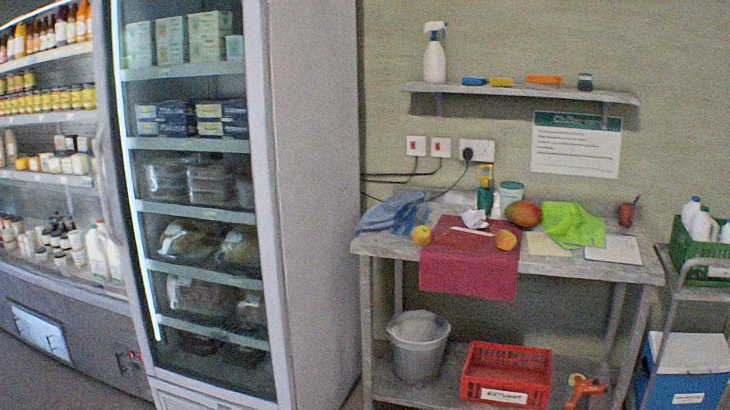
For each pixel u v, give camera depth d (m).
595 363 2.111
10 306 2.455
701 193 1.836
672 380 1.655
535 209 1.858
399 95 2.182
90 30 1.923
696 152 1.800
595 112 1.918
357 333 2.299
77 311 2.148
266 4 1.333
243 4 1.305
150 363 1.894
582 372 2.060
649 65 1.779
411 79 2.143
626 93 1.812
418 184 2.274
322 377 1.931
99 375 2.268
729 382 1.982
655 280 1.470
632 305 2.084
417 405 1.965
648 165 1.897
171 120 1.536
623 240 1.730
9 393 2.067
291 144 1.539
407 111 2.192
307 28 1.563
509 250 1.705
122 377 2.186
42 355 2.484
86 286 2.078
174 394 1.929
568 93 1.755
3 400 1.987
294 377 1.699
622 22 1.769
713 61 1.657
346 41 1.880
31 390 2.150
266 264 1.528
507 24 1.938
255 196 1.471
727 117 1.699
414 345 1.994
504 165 2.116
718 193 1.804
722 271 1.483
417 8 2.041
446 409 1.924
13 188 3.093
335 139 1.865
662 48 1.737
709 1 1.576
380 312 2.542
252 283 1.672
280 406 1.701
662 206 1.919
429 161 2.225
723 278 1.491
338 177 1.925
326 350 1.950
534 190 2.102
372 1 2.095
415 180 2.273
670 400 1.678
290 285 1.610
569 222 1.818
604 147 1.942
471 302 2.356
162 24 1.542
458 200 2.187
